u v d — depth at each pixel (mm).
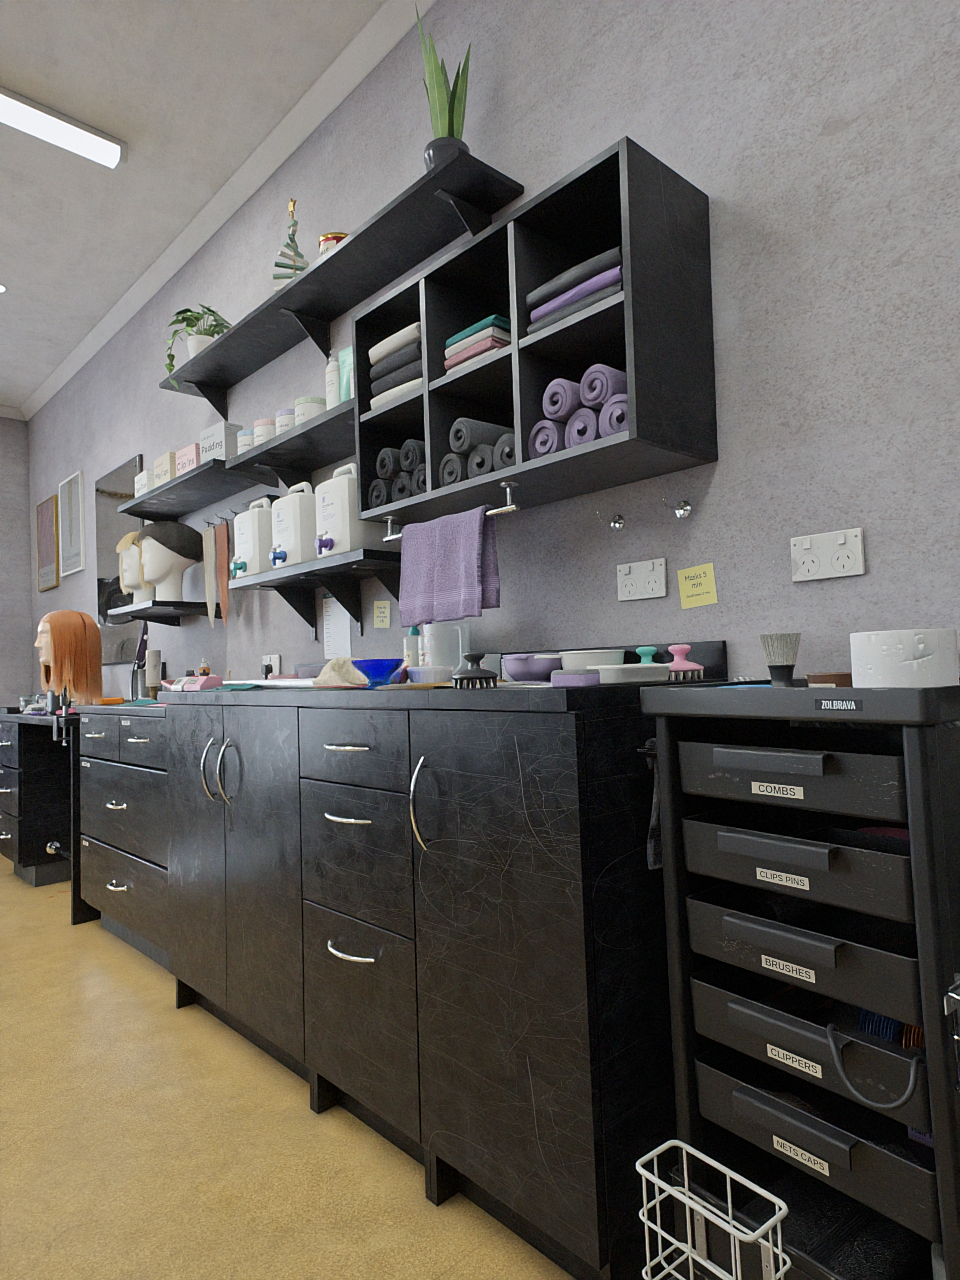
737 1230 1012
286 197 2594
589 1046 1095
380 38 2156
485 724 1251
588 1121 1096
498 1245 1278
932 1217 850
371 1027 1485
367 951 1496
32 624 5000
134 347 3644
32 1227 1378
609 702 1165
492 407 1767
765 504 1358
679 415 1338
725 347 1415
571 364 1535
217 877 1988
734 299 1403
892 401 1209
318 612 2456
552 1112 1146
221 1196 1424
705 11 1453
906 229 1198
